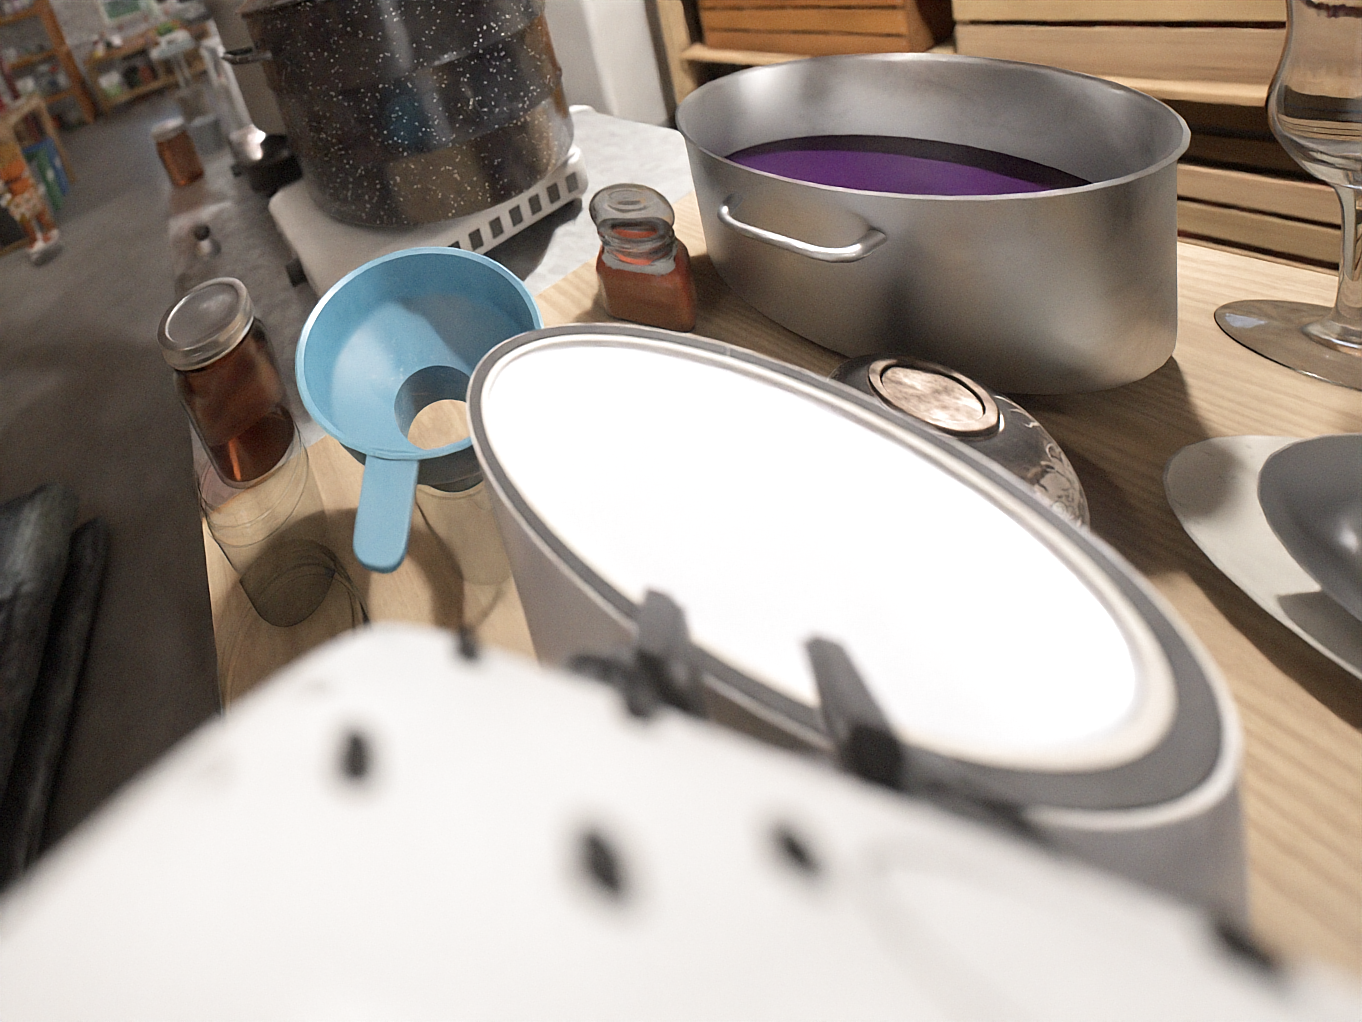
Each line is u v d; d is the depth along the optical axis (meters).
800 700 0.097
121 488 1.335
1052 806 0.080
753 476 0.135
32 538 1.033
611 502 0.139
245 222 0.753
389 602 0.272
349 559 0.297
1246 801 0.157
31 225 2.898
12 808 0.769
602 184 0.559
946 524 0.115
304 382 0.257
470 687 0.055
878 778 0.066
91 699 0.933
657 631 0.087
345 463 0.353
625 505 0.138
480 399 0.177
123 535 1.211
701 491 0.135
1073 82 0.291
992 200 0.231
